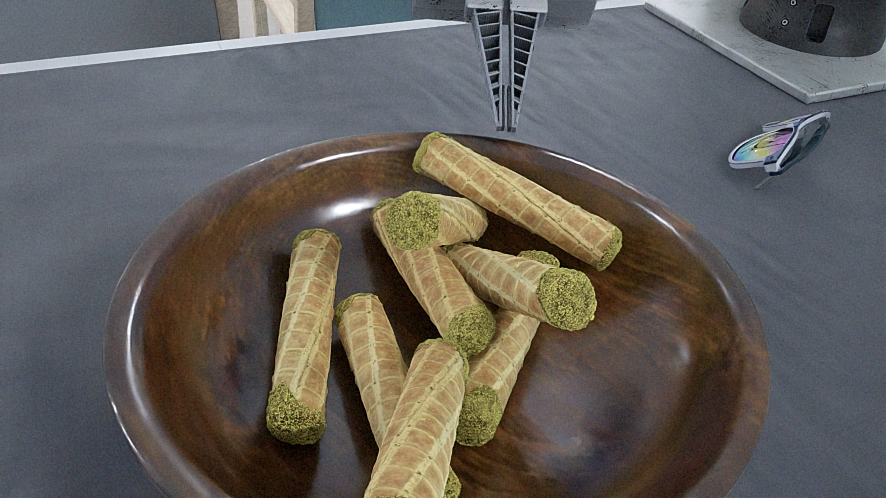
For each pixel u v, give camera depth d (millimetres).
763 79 755
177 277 364
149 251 357
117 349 306
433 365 315
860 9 765
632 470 326
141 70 693
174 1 1222
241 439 329
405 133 463
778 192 584
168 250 363
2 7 1107
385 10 1402
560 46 794
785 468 374
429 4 498
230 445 322
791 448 385
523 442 351
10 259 469
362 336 362
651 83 732
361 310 376
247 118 631
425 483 239
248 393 356
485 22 490
